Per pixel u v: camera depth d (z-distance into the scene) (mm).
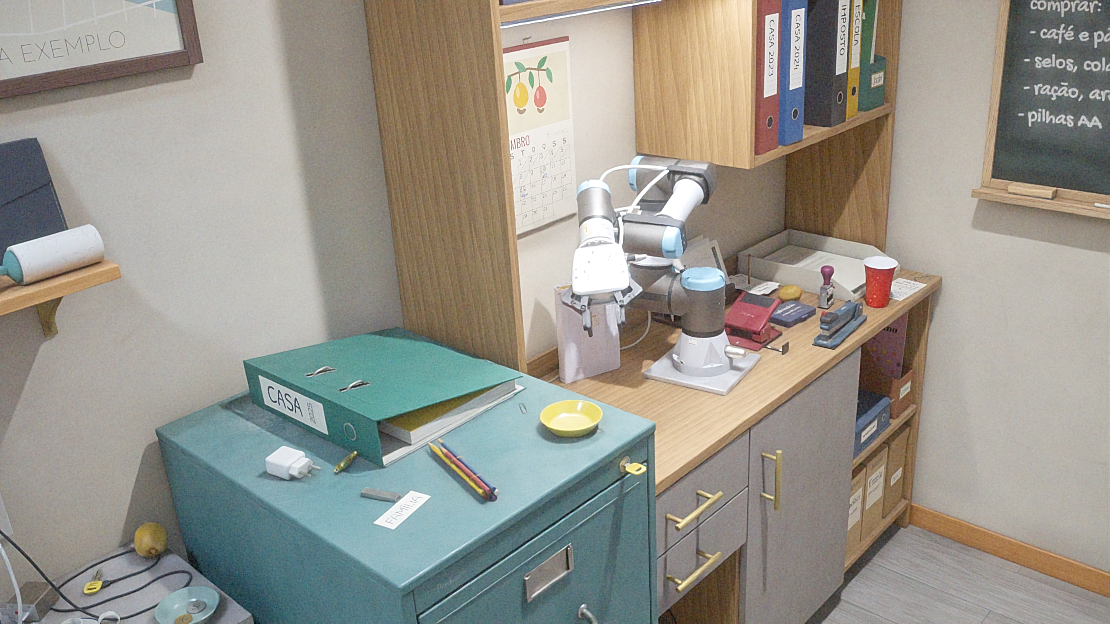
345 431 1346
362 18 1582
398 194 1676
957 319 2539
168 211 1411
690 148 2082
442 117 1532
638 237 1835
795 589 2262
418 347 1599
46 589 1332
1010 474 2575
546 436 1372
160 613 1298
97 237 1219
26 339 1301
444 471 1301
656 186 1998
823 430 2174
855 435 2409
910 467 2734
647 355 2173
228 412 1489
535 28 1875
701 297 1988
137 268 1396
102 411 1404
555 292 1999
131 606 1336
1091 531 2470
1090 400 2367
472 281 1614
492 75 1426
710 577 2113
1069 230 2274
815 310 2321
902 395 2589
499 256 1547
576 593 1346
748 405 1937
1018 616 2444
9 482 1325
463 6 1421
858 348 2216
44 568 1389
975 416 2592
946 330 2570
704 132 2045
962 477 2677
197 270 1467
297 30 1500
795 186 2696
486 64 1428
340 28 1556
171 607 1319
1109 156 2155
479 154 1501
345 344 1590
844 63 2196
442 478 1286
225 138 1452
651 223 1837
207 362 1514
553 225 2041
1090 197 2203
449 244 1624
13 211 1224
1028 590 2532
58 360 1340
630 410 1945
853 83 2270
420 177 1619
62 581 1395
